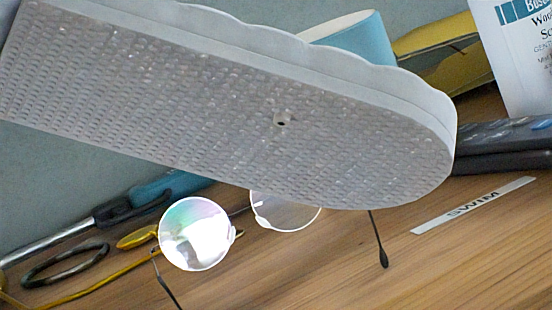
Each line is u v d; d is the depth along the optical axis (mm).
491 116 945
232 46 461
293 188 543
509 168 789
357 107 477
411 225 766
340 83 471
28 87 498
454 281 668
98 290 896
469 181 808
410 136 491
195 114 499
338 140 501
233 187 1044
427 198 807
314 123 492
